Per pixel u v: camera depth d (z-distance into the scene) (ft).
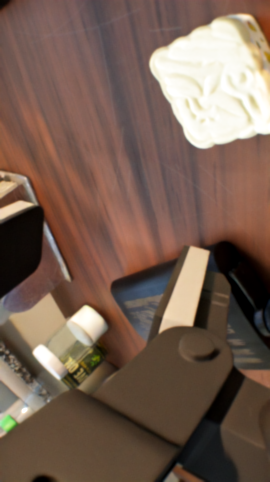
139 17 0.390
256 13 0.288
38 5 0.481
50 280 1.142
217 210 0.537
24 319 1.694
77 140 0.673
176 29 0.370
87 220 0.857
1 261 0.267
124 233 0.775
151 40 0.407
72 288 1.279
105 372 1.573
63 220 0.955
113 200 0.722
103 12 0.418
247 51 0.270
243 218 0.508
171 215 0.624
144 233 0.721
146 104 0.494
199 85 0.335
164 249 0.707
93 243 0.915
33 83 0.645
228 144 0.442
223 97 0.324
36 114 0.712
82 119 0.619
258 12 0.285
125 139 0.578
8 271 0.281
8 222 0.262
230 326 0.576
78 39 0.487
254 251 0.533
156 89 0.462
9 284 0.288
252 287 0.528
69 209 0.887
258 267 0.548
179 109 0.375
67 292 1.357
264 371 0.732
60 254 1.117
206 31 0.282
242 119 0.325
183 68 0.331
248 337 0.558
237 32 0.262
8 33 0.584
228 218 0.530
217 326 0.195
